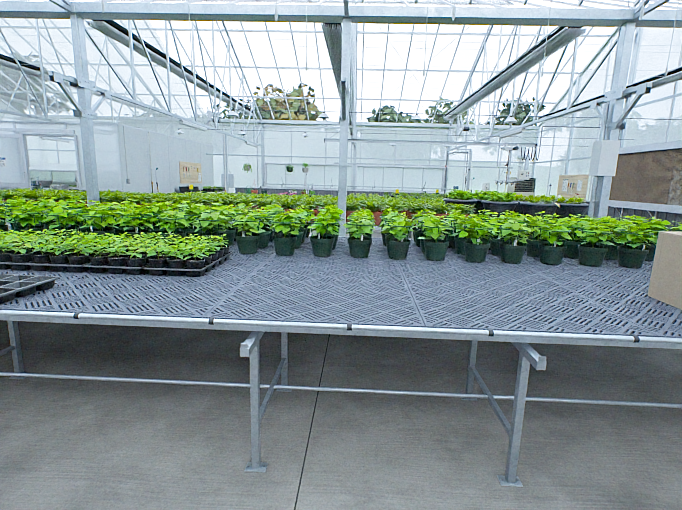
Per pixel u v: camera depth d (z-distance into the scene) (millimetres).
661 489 1803
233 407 2347
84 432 2084
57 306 1794
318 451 1990
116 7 4673
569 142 11456
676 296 2039
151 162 10041
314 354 3085
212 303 1897
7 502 1632
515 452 1777
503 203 5327
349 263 2889
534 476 1861
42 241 2698
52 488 1710
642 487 1812
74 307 1793
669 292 2086
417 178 14178
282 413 2301
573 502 1715
